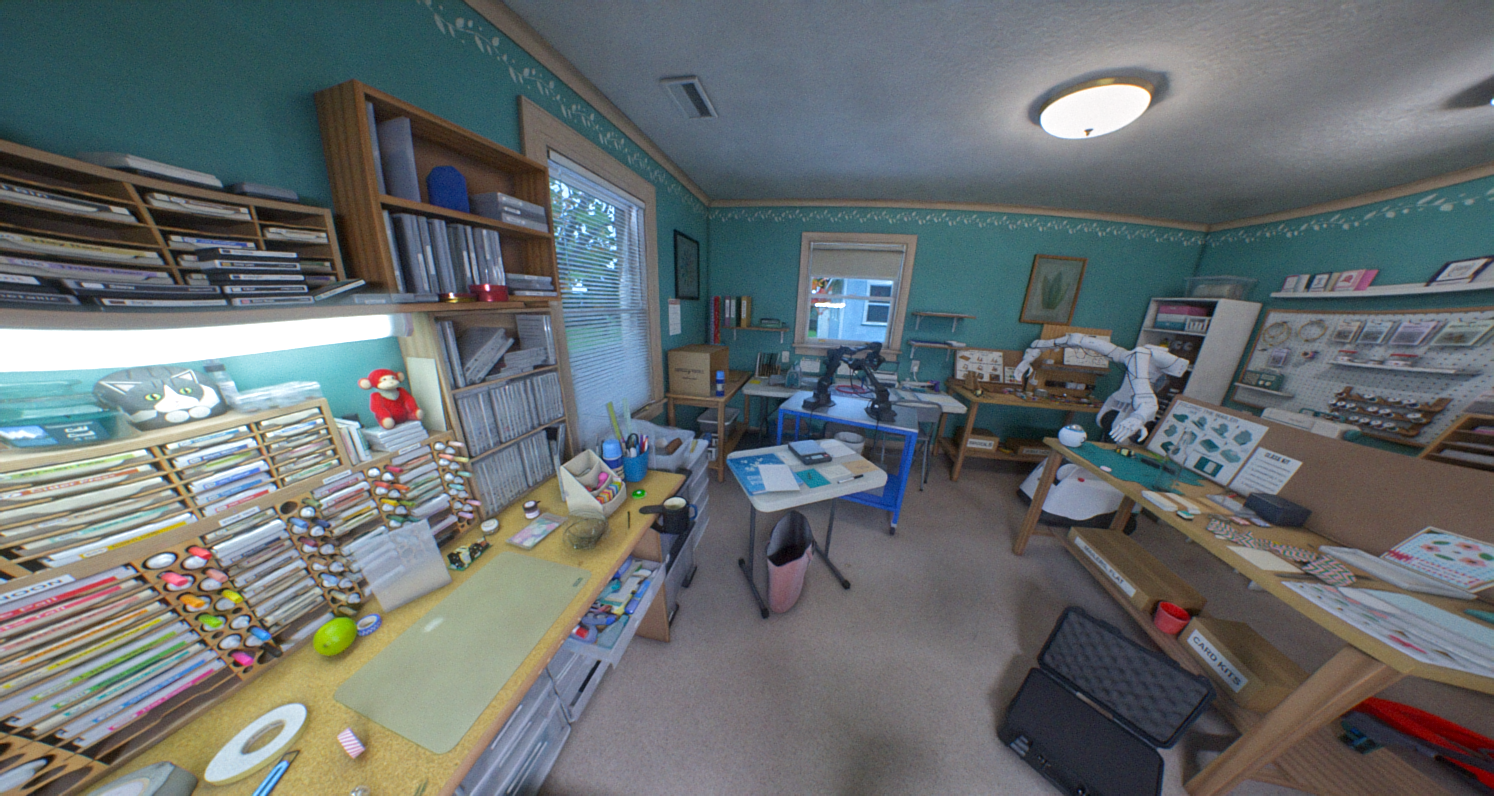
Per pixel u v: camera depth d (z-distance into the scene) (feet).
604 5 2.897
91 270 1.049
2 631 0.998
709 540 6.477
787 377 8.980
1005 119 4.511
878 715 3.606
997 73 3.574
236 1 1.429
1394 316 4.397
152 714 1.249
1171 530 6.872
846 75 3.930
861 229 9.218
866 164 6.619
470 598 2.267
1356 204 4.827
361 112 1.769
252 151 1.564
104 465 1.088
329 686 1.556
